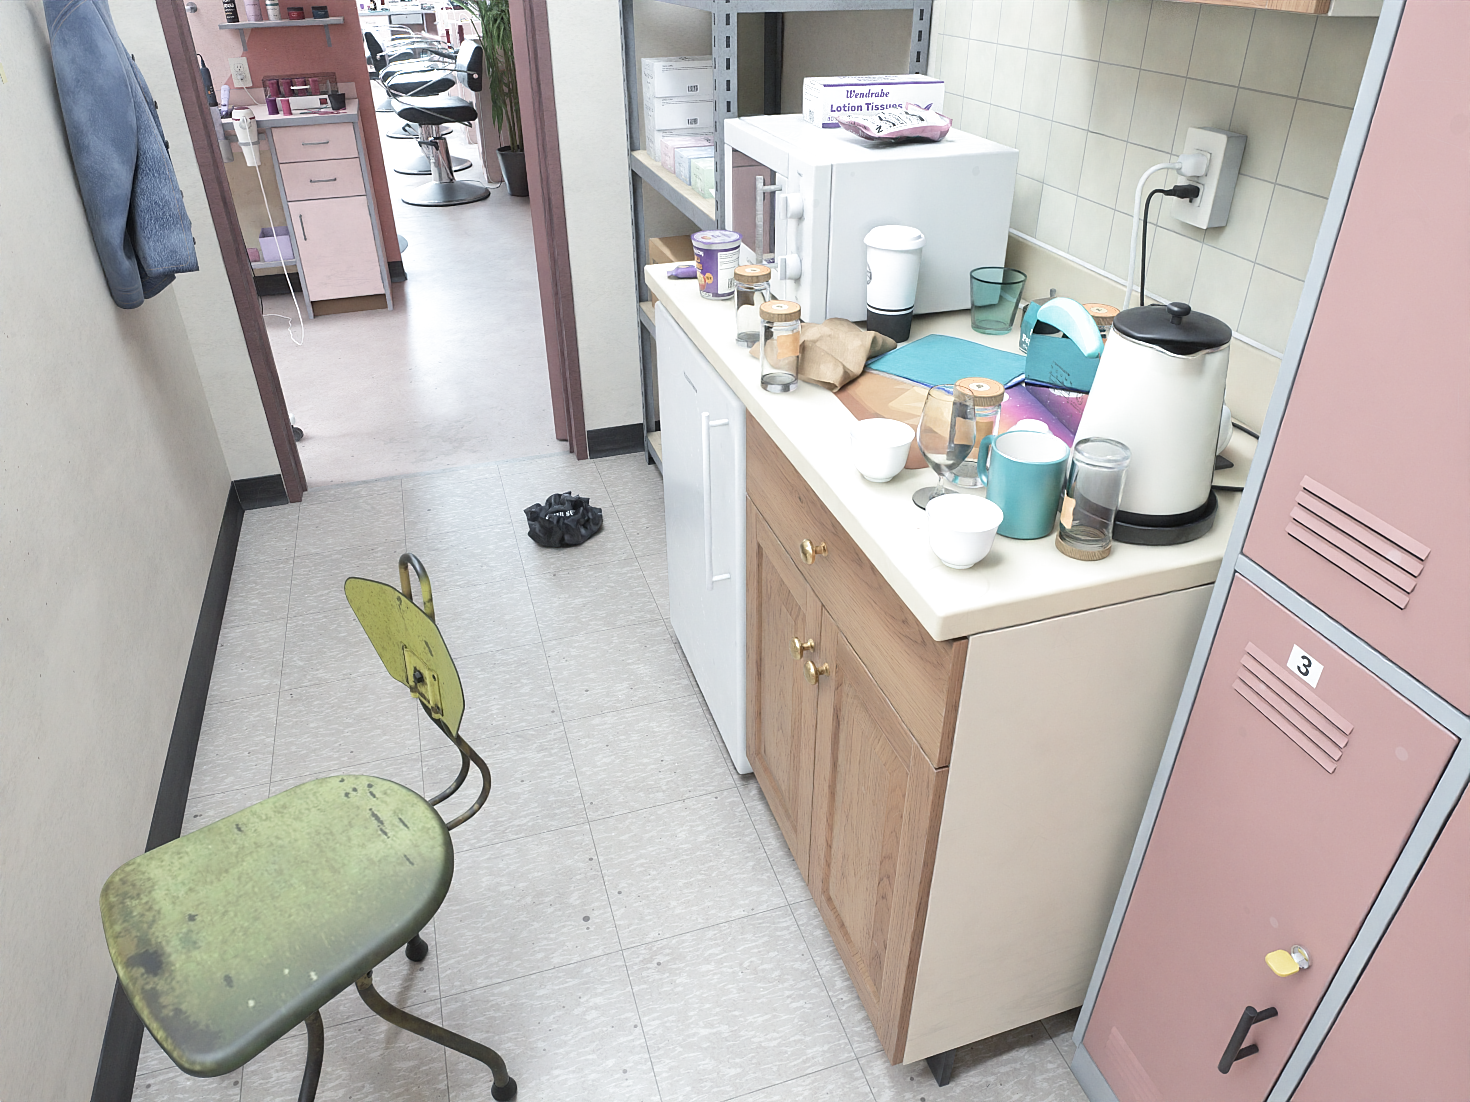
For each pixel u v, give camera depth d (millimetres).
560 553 2763
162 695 1986
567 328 3006
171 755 1964
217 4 4138
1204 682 1054
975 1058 1514
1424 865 824
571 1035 1551
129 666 1830
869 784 1296
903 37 2055
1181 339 985
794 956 1672
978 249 1636
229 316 2700
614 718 2184
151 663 1954
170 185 2010
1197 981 1147
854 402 1384
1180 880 1148
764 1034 1552
